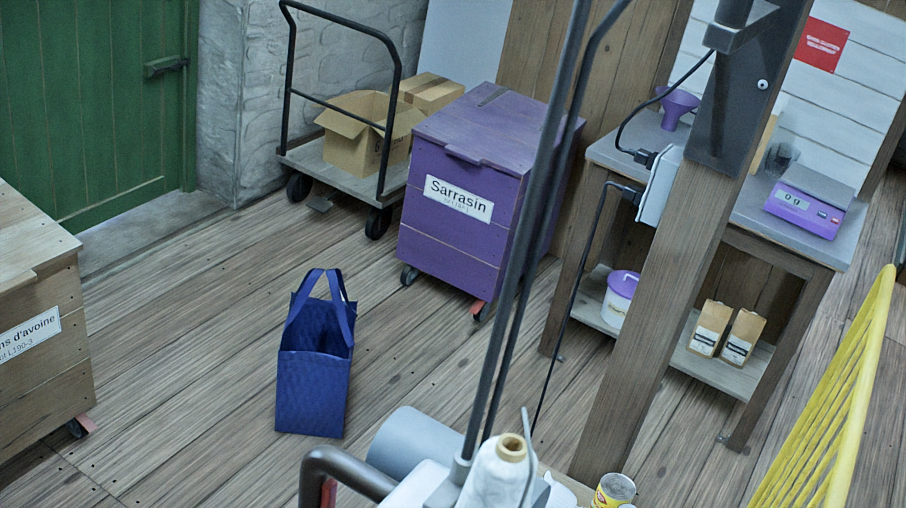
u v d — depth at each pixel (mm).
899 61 2533
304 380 2404
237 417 2525
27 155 2700
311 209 3605
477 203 2896
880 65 2569
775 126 2671
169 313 2844
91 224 3116
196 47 3122
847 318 3877
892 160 6008
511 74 3328
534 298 3414
